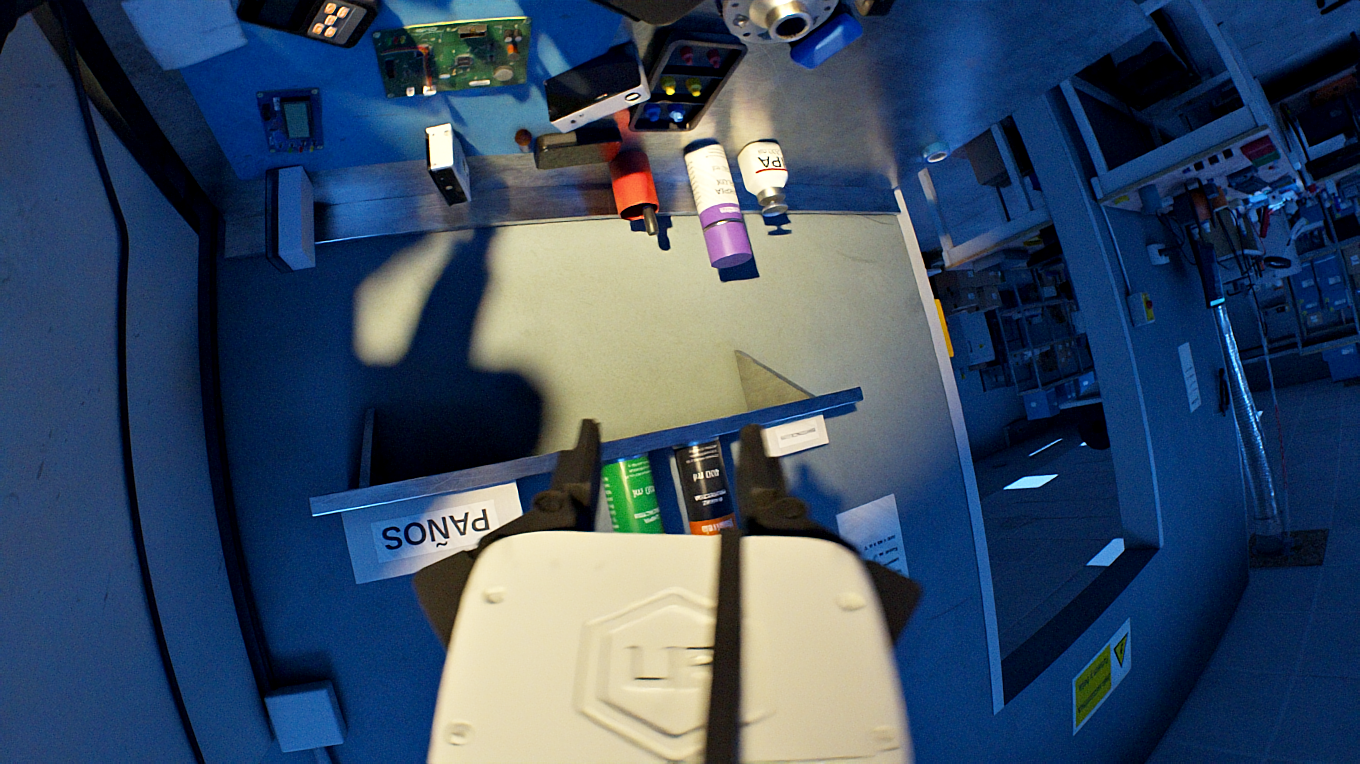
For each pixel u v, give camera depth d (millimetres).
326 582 644
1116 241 1728
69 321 312
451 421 755
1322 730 897
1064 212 1743
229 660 502
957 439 1126
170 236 531
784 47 618
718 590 119
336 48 437
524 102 625
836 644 110
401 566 538
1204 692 1509
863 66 680
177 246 553
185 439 531
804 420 802
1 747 131
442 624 132
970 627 1057
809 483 960
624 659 106
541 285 844
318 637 622
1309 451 3154
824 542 137
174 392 518
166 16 304
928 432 1098
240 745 447
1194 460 1769
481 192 815
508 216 825
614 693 98
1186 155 1334
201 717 390
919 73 710
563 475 187
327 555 652
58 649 221
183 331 562
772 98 735
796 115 794
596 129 723
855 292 1088
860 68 684
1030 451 8365
